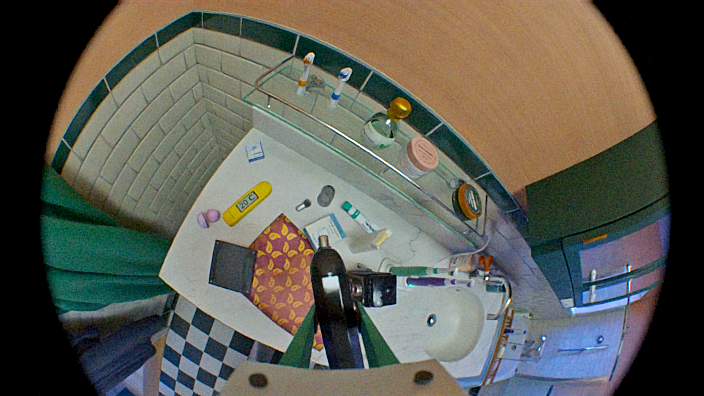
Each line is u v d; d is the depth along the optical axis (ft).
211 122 1.919
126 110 0.563
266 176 1.586
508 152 0.943
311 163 1.790
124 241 0.720
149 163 1.159
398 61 0.804
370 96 1.040
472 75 0.689
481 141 0.995
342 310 0.470
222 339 2.947
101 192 0.567
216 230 1.304
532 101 0.597
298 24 0.729
